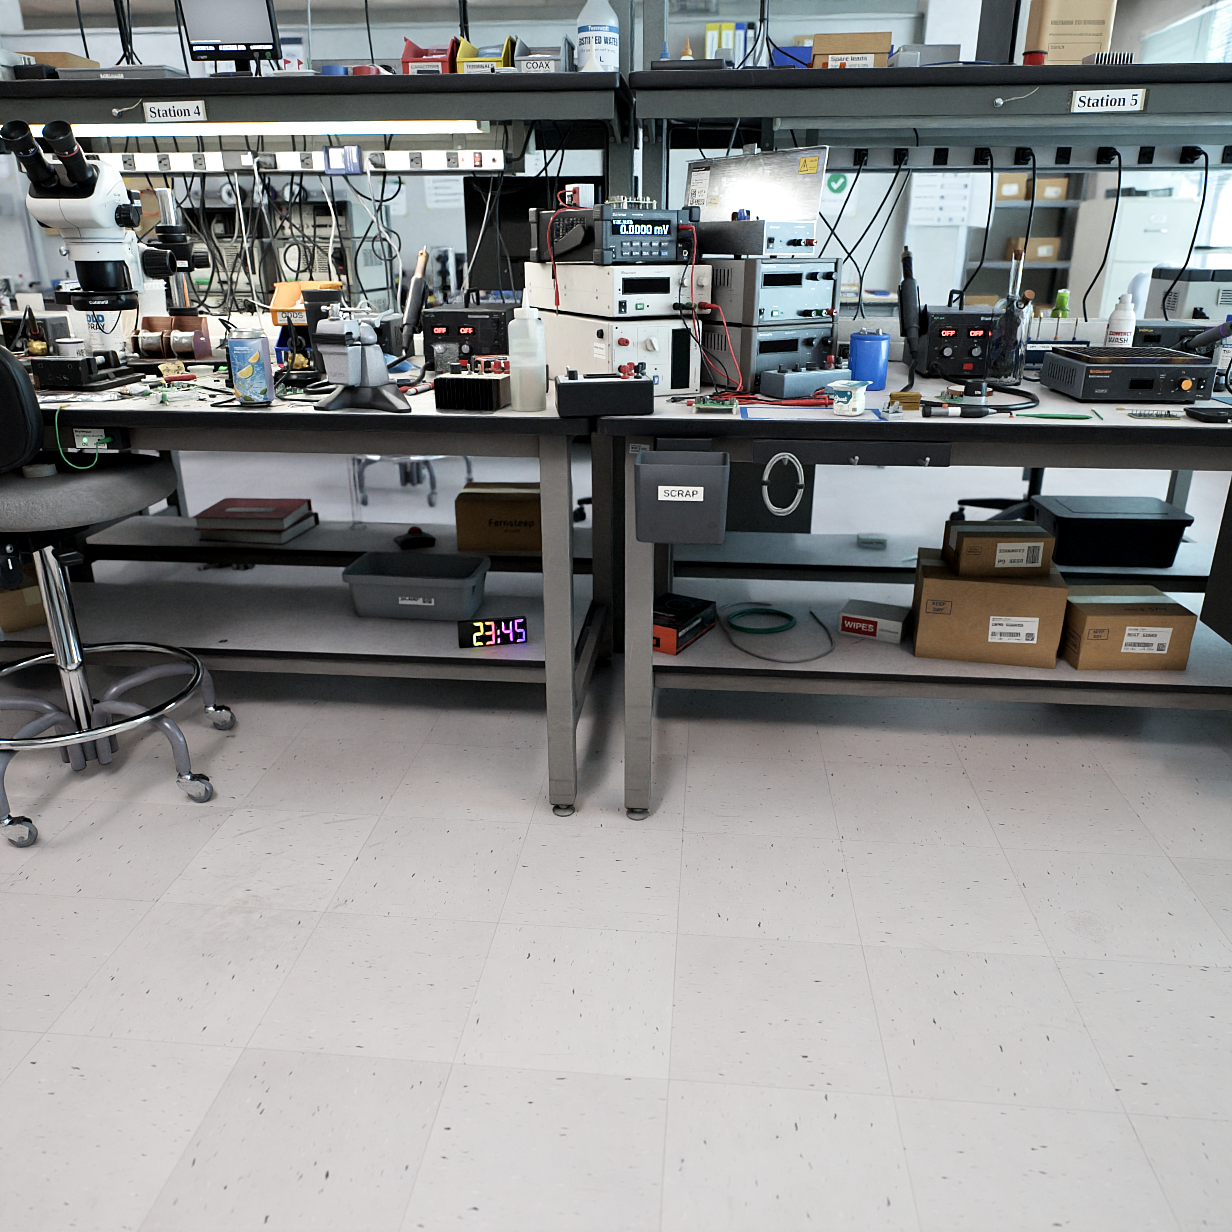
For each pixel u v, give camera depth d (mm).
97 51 5156
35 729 1902
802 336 1880
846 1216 1158
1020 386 1960
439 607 2409
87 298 1744
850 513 4161
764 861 1822
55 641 1977
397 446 1731
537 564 2960
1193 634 2120
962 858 1832
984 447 1637
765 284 1800
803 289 1852
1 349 1593
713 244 1890
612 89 1981
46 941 1613
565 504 1728
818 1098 1318
